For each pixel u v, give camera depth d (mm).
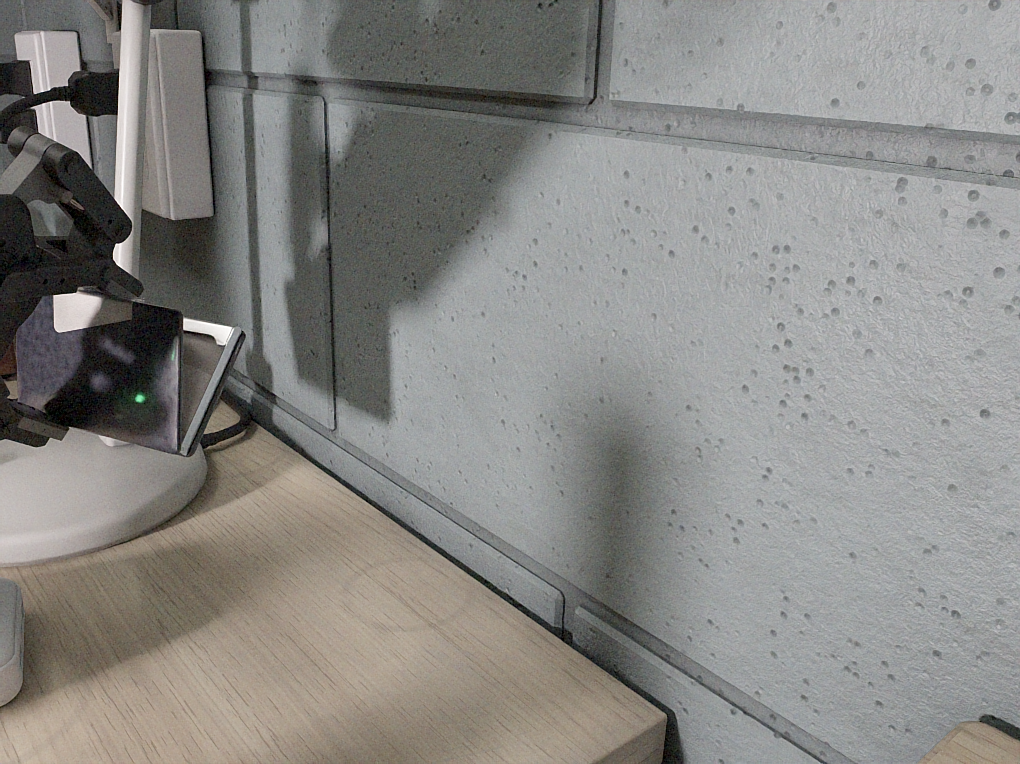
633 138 315
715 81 284
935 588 260
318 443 553
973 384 240
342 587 427
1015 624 244
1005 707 250
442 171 403
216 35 554
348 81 451
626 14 306
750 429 300
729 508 314
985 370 237
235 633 390
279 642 386
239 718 341
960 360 242
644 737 344
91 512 450
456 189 397
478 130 378
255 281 578
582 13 321
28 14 869
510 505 412
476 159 383
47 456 494
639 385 335
